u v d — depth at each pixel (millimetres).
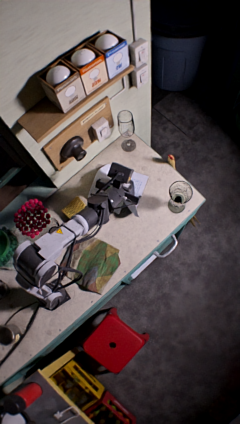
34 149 858
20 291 1089
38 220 979
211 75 2275
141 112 1165
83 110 882
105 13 595
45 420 1111
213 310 1880
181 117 2200
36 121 692
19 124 723
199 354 1823
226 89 2118
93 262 1085
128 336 1656
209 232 1995
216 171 2083
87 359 1878
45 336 1044
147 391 1796
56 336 1042
